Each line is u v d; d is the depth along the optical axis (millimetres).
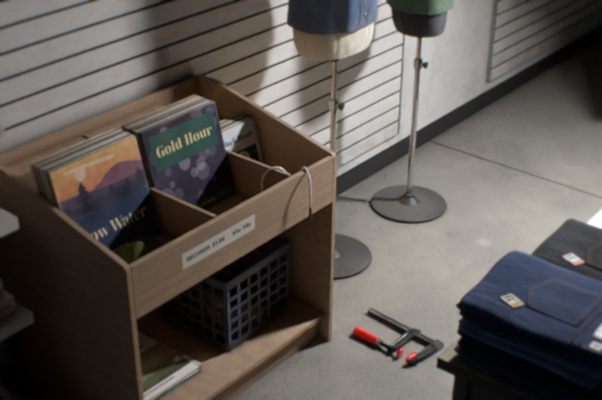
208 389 3017
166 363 3093
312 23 3294
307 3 3275
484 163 4711
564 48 5965
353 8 3298
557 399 1974
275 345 3221
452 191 4450
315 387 3213
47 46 2834
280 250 3235
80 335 2768
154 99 3220
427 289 3735
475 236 4093
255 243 2893
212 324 3274
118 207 2778
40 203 2634
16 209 2735
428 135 4908
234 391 3148
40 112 2893
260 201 2846
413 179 4554
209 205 3050
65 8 2858
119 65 3086
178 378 3027
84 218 2690
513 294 2064
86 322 2716
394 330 3498
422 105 4767
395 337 3461
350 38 3384
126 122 3097
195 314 3324
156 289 2598
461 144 4901
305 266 3362
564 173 4623
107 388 2784
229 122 3208
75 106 2995
